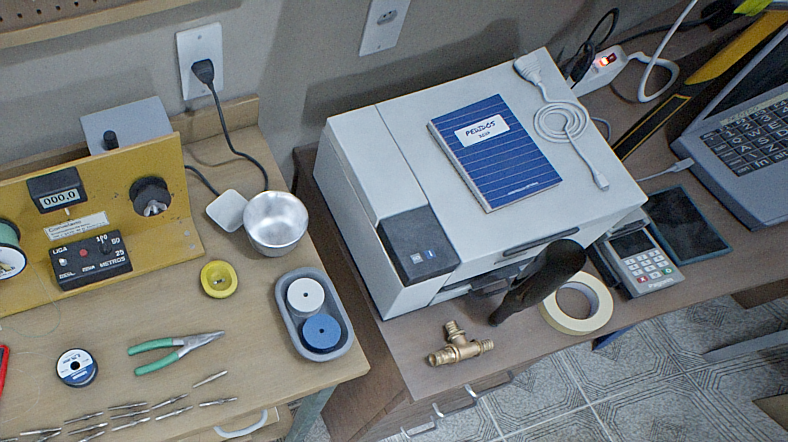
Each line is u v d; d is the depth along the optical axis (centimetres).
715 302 182.9
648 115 94.8
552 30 109.9
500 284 101.1
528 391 173.2
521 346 97.2
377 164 89.3
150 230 90.3
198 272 89.2
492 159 88.3
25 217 77.6
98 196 78.8
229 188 94.4
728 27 116.8
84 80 81.2
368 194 87.4
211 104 94.0
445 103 93.3
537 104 93.1
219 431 89.7
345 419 144.9
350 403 135.6
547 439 168.3
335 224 104.5
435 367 95.9
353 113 92.6
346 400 138.1
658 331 179.9
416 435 146.1
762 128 107.9
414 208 87.1
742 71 101.2
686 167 107.5
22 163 88.6
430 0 91.0
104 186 77.4
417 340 97.5
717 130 108.2
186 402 82.2
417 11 91.8
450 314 99.1
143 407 81.9
